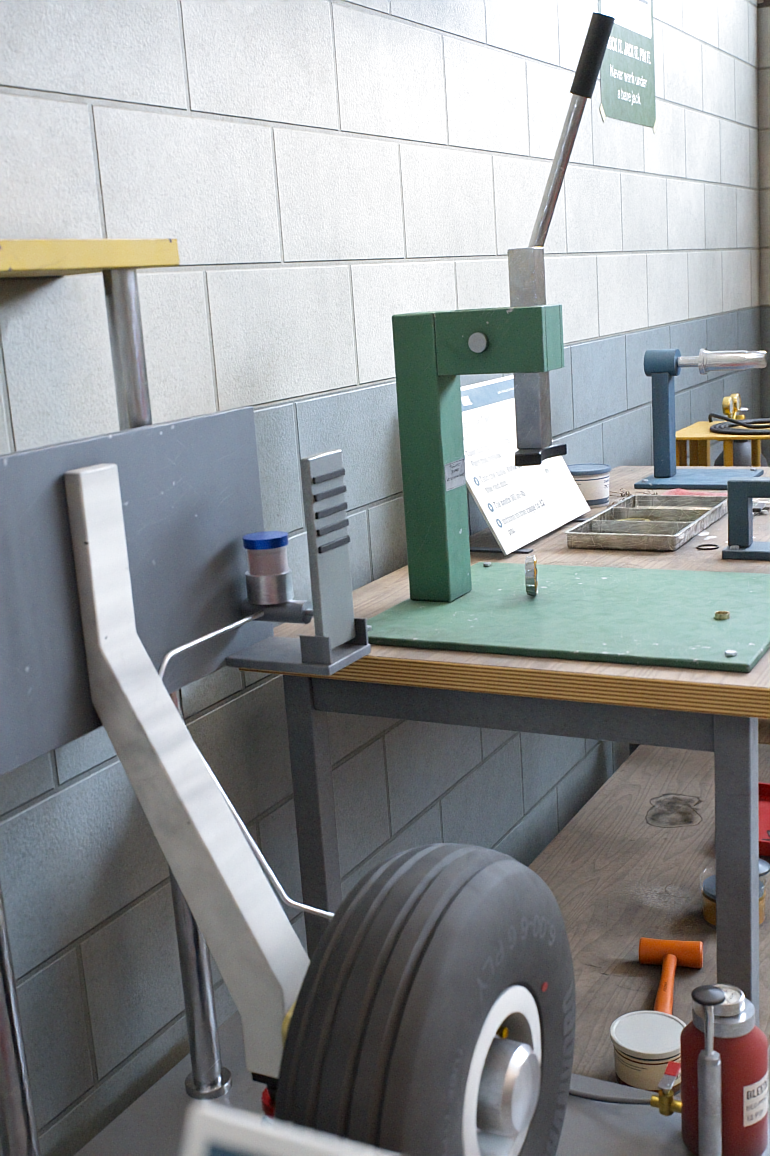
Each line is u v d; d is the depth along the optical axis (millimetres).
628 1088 1620
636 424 3541
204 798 1368
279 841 2052
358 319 2196
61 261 1323
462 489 1996
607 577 2071
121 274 1445
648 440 3641
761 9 4531
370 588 2163
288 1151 390
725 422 3575
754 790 1631
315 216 2063
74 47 1568
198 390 1816
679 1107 1522
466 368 1879
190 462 1502
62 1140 1636
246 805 1966
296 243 2018
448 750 2583
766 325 4763
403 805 2422
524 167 2788
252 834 1984
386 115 2249
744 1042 1448
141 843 1749
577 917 2439
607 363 3311
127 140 1661
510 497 2414
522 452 1857
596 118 3164
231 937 1351
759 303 4744
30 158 1513
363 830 2291
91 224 1609
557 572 2130
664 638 1710
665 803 2928
